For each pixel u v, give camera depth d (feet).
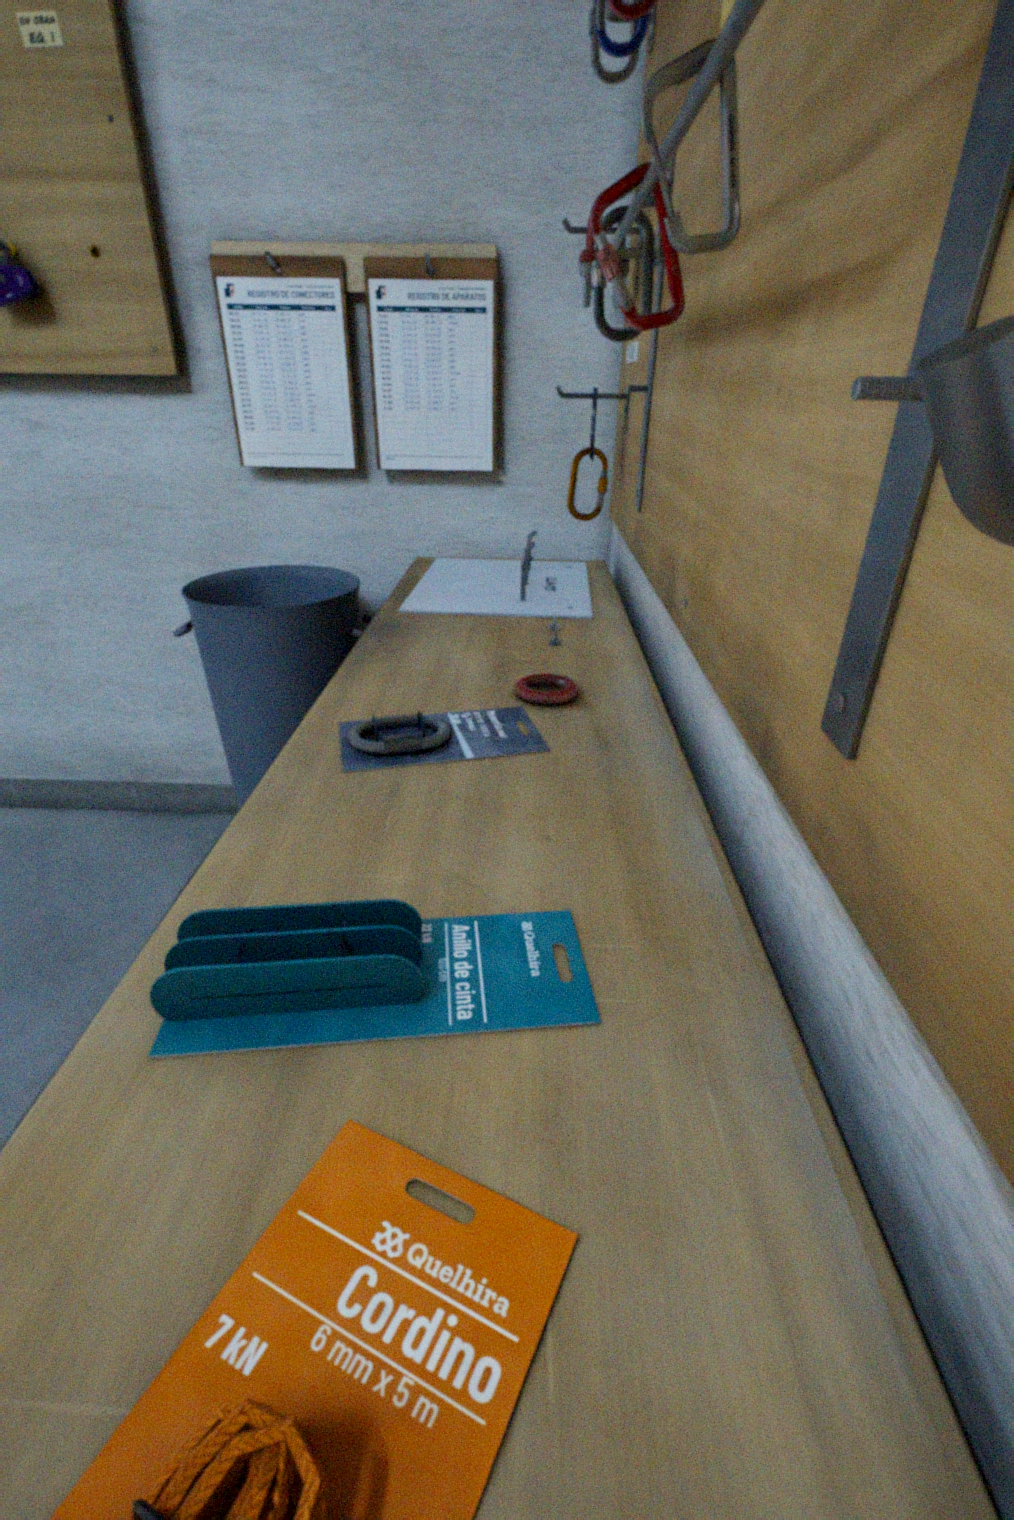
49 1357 0.742
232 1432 0.594
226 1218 0.868
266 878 1.466
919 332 0.822
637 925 1.353
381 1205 0.877
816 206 1.171
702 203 1.990
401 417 4.205
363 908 1.234
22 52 3.474
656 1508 0.648
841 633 1.033
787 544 1.259
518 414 4.270
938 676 0.787
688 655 2.277
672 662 2.524
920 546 0.830
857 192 1.022
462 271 3.862
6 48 3.469
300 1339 0.753
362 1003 1.152
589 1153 0.948
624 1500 0.653
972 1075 0.710
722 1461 0.678
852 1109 1.089
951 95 0.794
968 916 0.723
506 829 1.641
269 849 1.557
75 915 4.571
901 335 0.887
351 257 3.874
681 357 2.217
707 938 1.324
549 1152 0.948
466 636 2.911
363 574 4.755
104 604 4.911
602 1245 0.846
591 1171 0.926
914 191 0.866
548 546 4.629
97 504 4.597
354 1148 0.942
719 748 1.885
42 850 5.198
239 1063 1.066
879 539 0.902
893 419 0.901
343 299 3.940
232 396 4.183
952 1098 0.841
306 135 3.688
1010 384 0.171
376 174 3.754
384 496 4.516
